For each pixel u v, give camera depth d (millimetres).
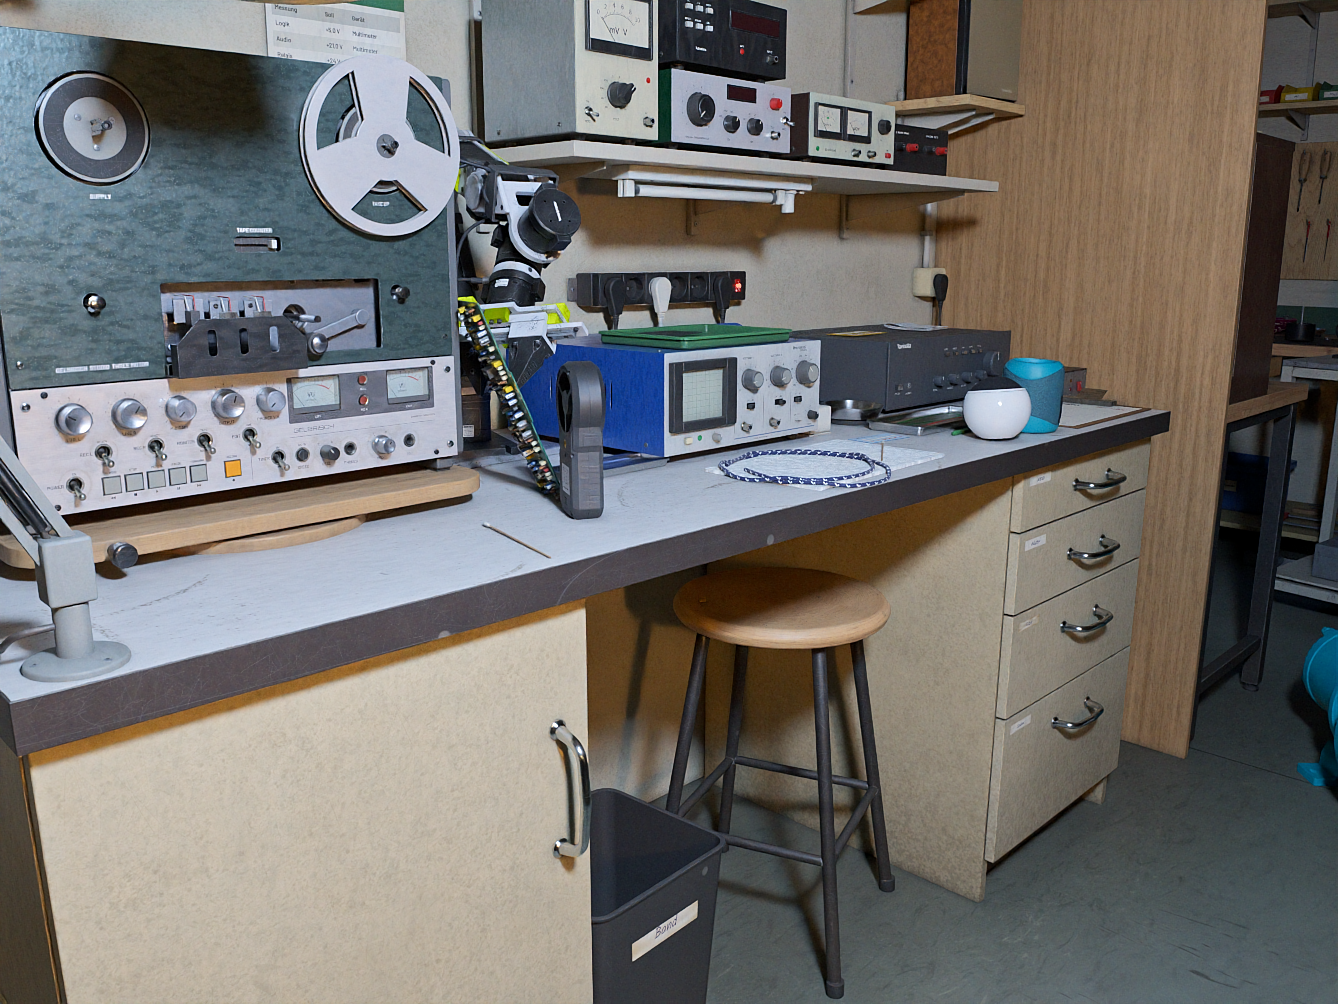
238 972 861
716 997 1620
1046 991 1628
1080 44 2299
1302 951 1712
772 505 1238
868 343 1921
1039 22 2353
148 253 979
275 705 849
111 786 767
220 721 819
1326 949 1715
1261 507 3943
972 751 1819
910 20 2331
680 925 1402
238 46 1398
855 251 2398
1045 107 2376
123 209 957
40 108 895
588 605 1998
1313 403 4136
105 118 931
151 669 749
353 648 861
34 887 770
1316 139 3983
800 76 2179
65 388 946
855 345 1941
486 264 1724
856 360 1944
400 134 1118
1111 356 2362
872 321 2484
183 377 985
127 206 959
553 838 1087
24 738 697
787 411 1619
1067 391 2324
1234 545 4153
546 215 1245
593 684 2039
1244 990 1622
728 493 1299
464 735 987
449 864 998
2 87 875
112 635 811
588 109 1424
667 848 1527
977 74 2257
